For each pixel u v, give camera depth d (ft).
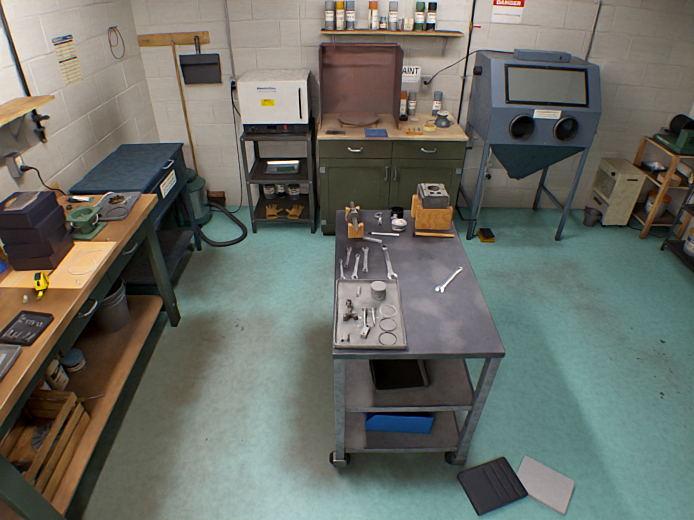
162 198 8.540
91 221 6.180
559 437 6.668
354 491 6.026
